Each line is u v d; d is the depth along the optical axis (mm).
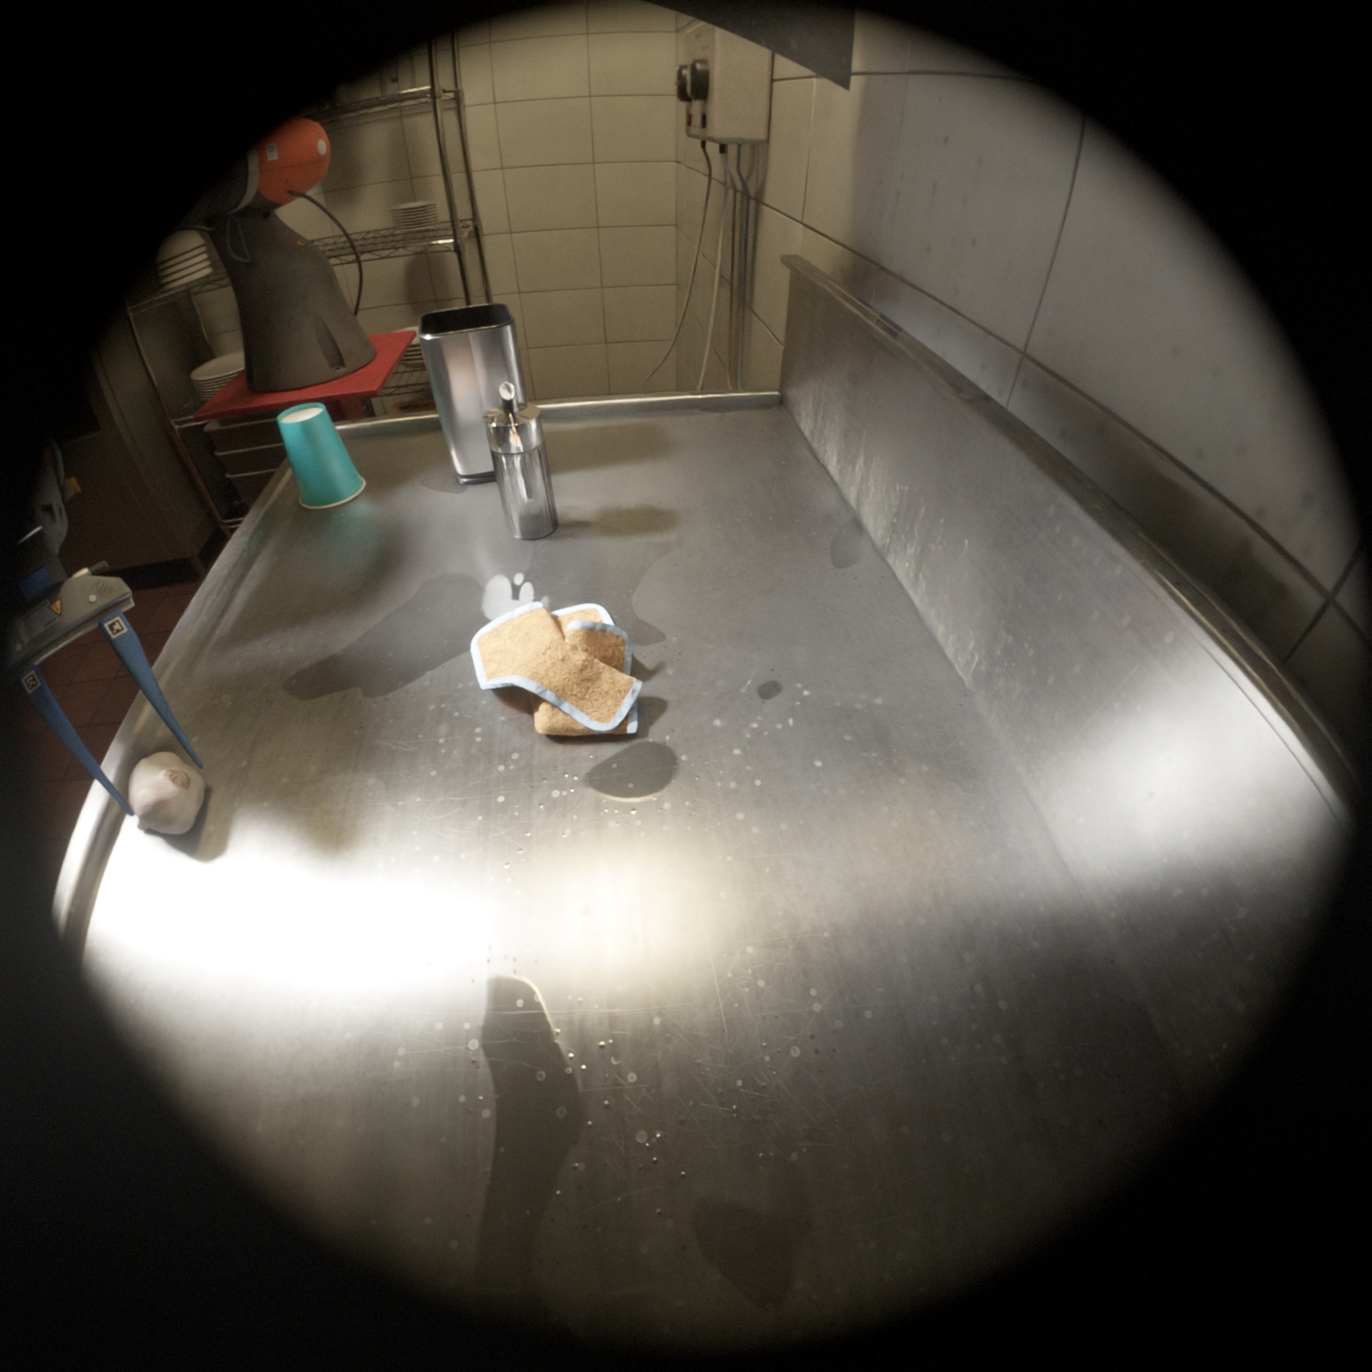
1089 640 374
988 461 458
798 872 414
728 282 1348
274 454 1906
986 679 497
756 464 819
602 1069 327
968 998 354
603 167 1800
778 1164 294
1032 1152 292
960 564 517
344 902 391
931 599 573
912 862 419
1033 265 409
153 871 396
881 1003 354
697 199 1567
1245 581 288
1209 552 309
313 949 367
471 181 1726
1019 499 427
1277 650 273
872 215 639
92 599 380
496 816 440
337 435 719
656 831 434
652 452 840
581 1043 337
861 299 649
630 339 2234
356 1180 279
